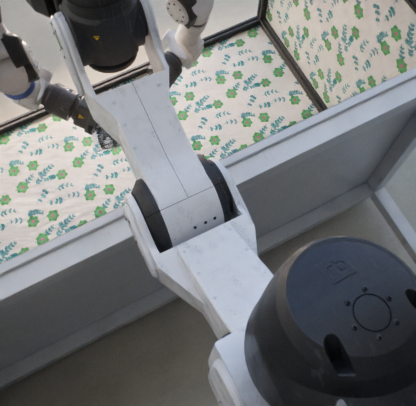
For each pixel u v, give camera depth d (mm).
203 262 779
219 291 725
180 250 813
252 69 2121
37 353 1617
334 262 402
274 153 1115
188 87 2085
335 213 1821
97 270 1253
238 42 2176
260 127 2011
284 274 409
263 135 1997
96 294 1415
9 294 992
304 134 1134
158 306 1700
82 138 1990
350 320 369
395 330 365
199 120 2023
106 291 1436
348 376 359
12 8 2378
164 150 864
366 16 1535
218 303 707
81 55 858
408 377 359
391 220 1807
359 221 1948
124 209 862
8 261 1008
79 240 1036
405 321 369
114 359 1764
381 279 388
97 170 1935
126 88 880
